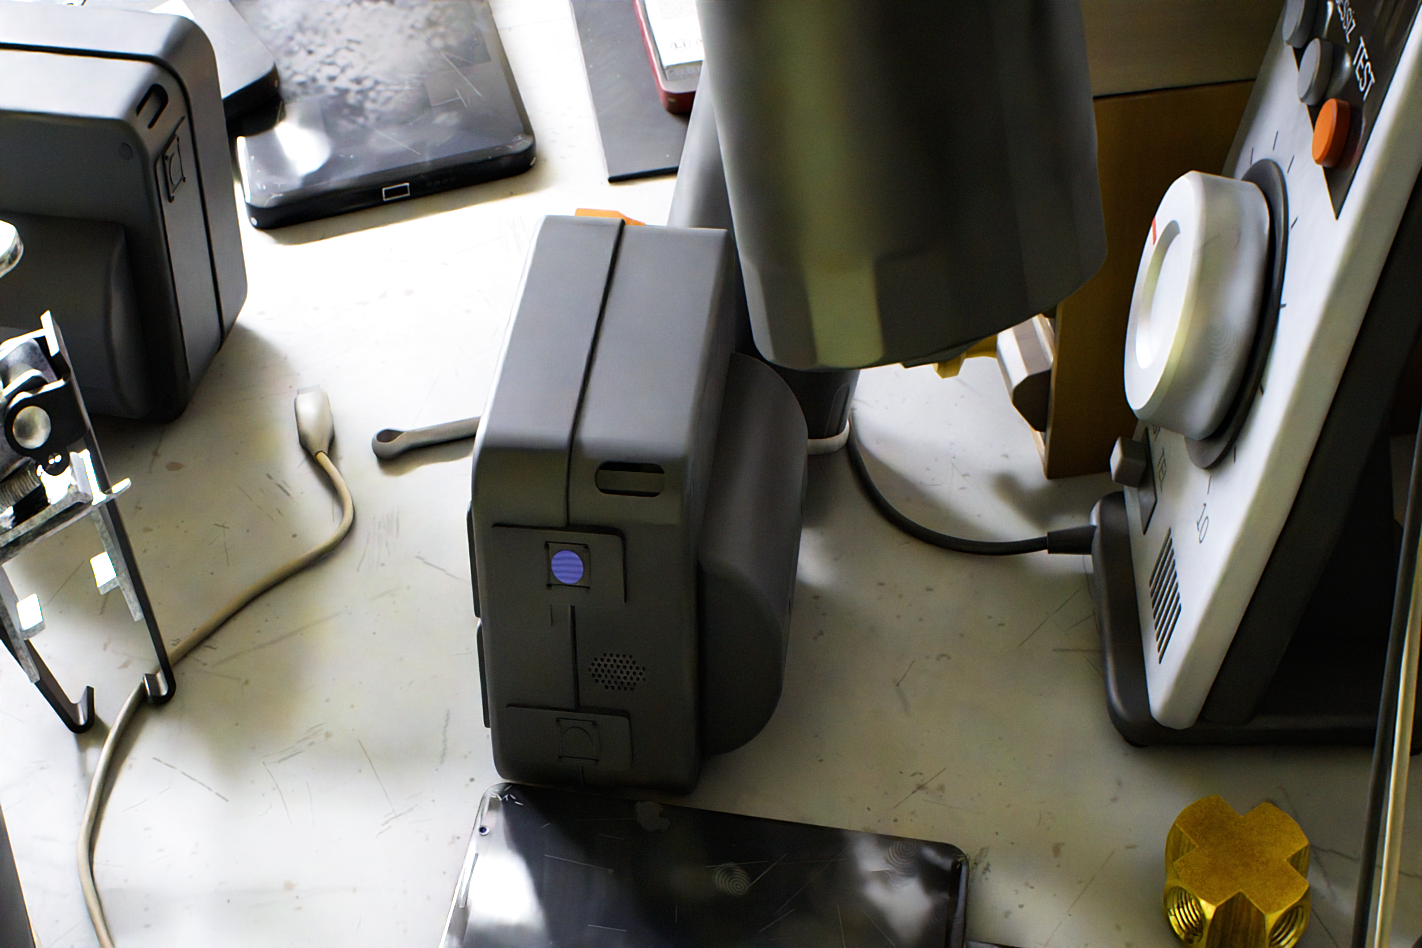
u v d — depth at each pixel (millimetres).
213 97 775
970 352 740
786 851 621
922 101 402
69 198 749
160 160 739
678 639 611
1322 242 558
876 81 402
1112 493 708
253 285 848
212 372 812
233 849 652
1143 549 670
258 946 626
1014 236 412
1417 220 540
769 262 430
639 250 653
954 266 411
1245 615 610
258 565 737
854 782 650
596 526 595
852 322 421
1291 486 577
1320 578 643
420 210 873
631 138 891
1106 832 630
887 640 689
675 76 904
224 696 696
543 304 635
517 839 631
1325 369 559
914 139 404
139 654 712
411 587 724
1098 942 604
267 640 712
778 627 620
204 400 801
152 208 742
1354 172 542
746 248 438
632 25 952
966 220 409
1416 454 486
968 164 406
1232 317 589
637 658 617
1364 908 532
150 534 753
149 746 684
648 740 633
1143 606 661
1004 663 678
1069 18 414
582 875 621
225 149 790
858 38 400
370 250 857
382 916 630
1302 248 572
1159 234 626
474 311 825
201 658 709
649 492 592
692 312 630
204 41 768
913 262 412
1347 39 561
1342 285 548
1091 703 664
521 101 903
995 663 679
